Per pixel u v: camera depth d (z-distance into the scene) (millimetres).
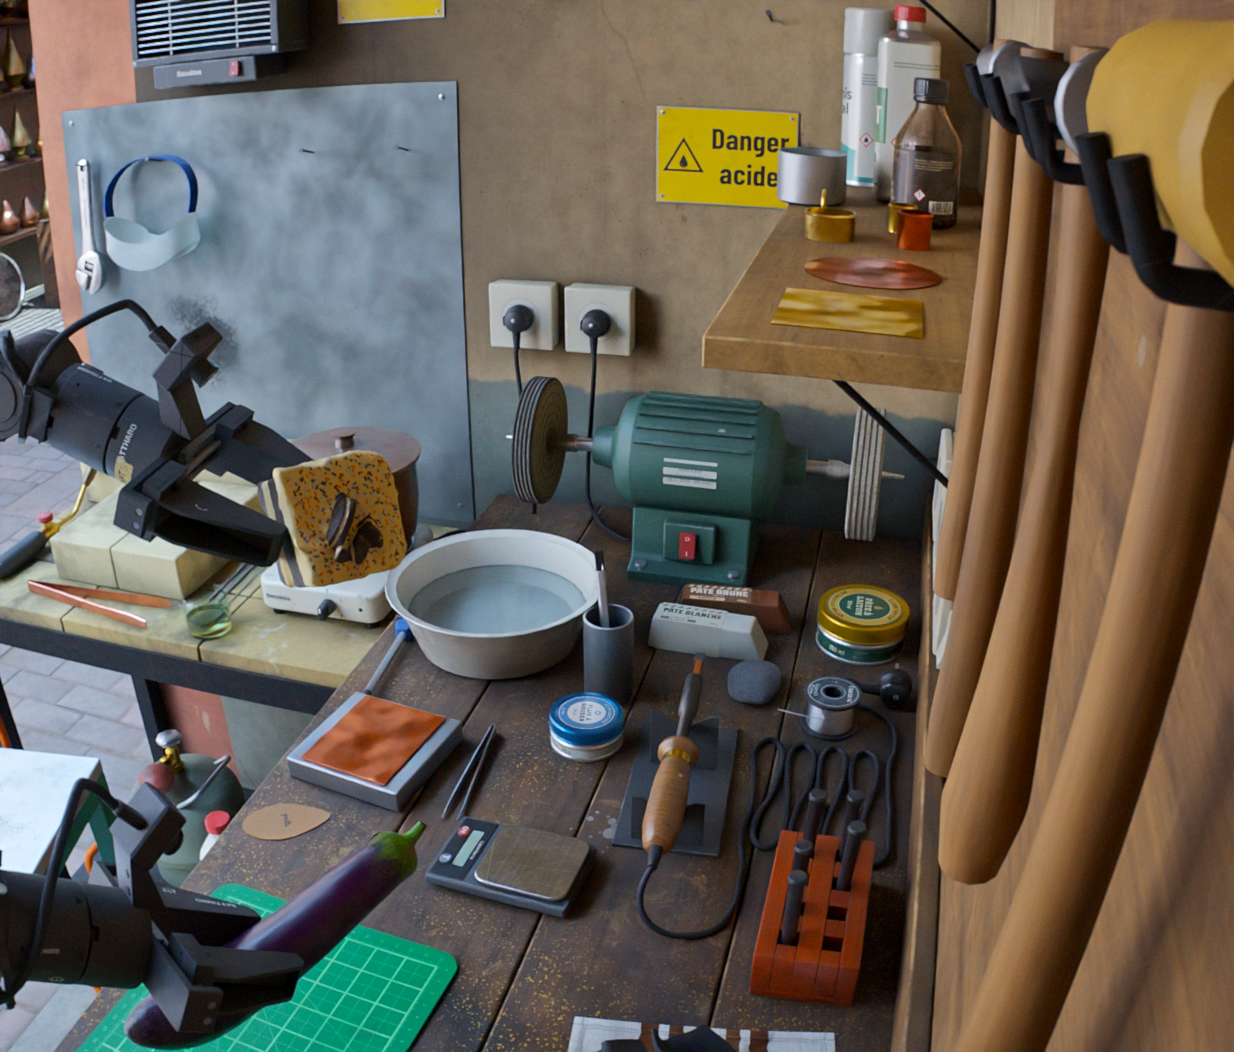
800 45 1196
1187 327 151
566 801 966
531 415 1286
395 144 1369
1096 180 162
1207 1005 174
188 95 1406
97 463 655
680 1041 707
